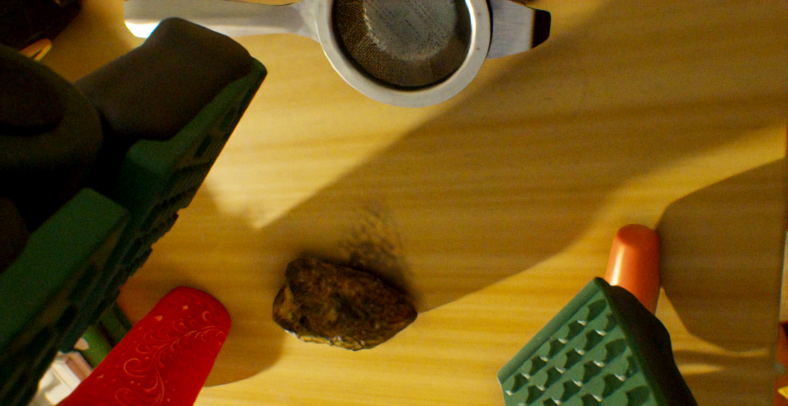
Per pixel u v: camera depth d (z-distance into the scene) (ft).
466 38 0.782
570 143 0.869
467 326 1.177
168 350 1.209
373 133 0.954
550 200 0.940
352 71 0.824
